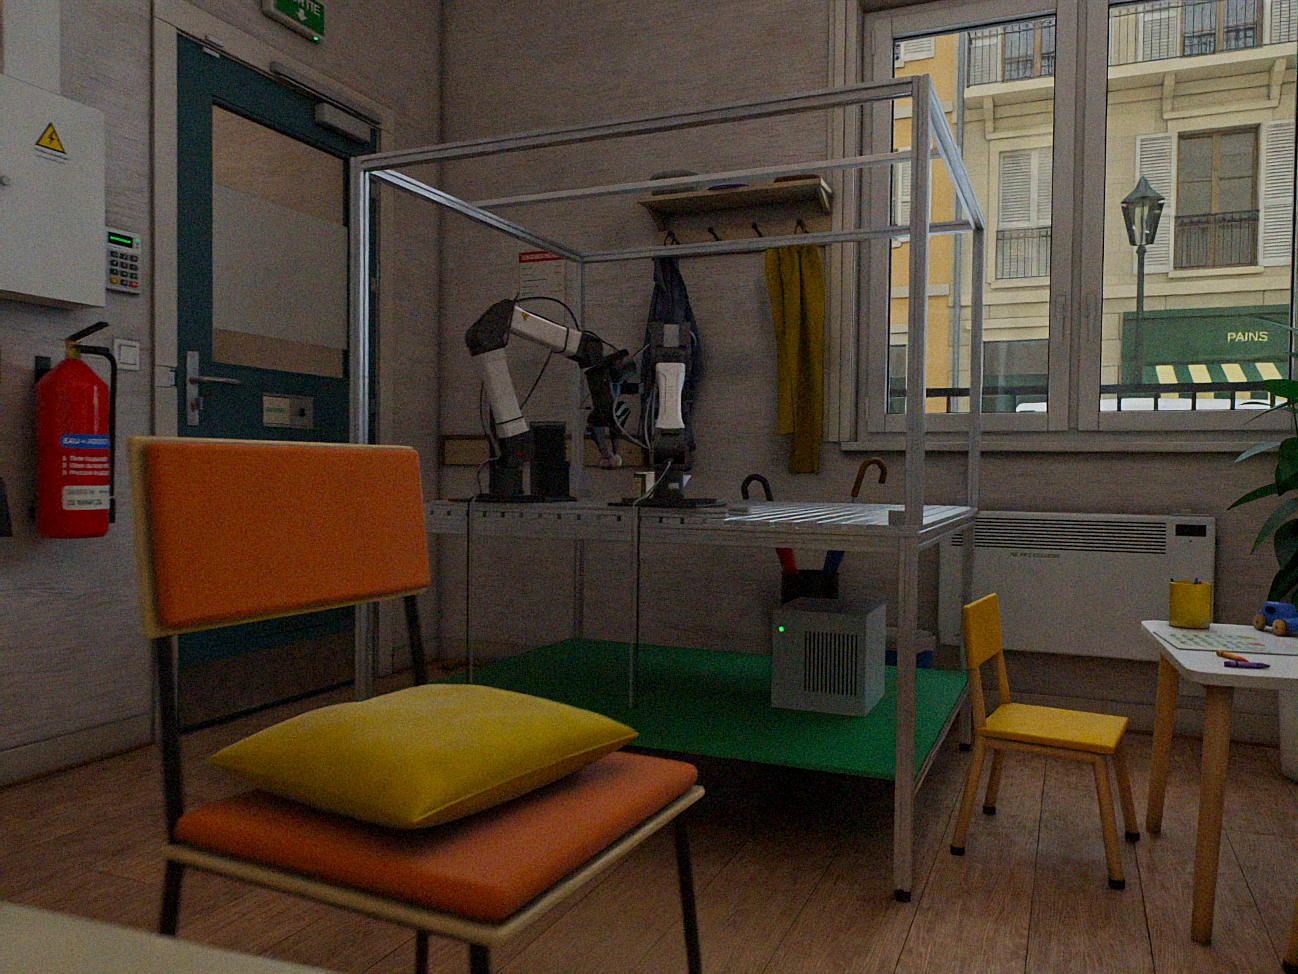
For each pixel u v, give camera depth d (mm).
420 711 1043
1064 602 3060
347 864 865
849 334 3401
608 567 3797
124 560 2749
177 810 970
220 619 1022
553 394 3878
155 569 971
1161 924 1769
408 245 3882
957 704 2528
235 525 1045
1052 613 3074
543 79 3868
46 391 2400
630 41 3718
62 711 2589
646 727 2201
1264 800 2449
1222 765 1694
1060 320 3165
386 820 878
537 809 988
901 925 1754
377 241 3710
